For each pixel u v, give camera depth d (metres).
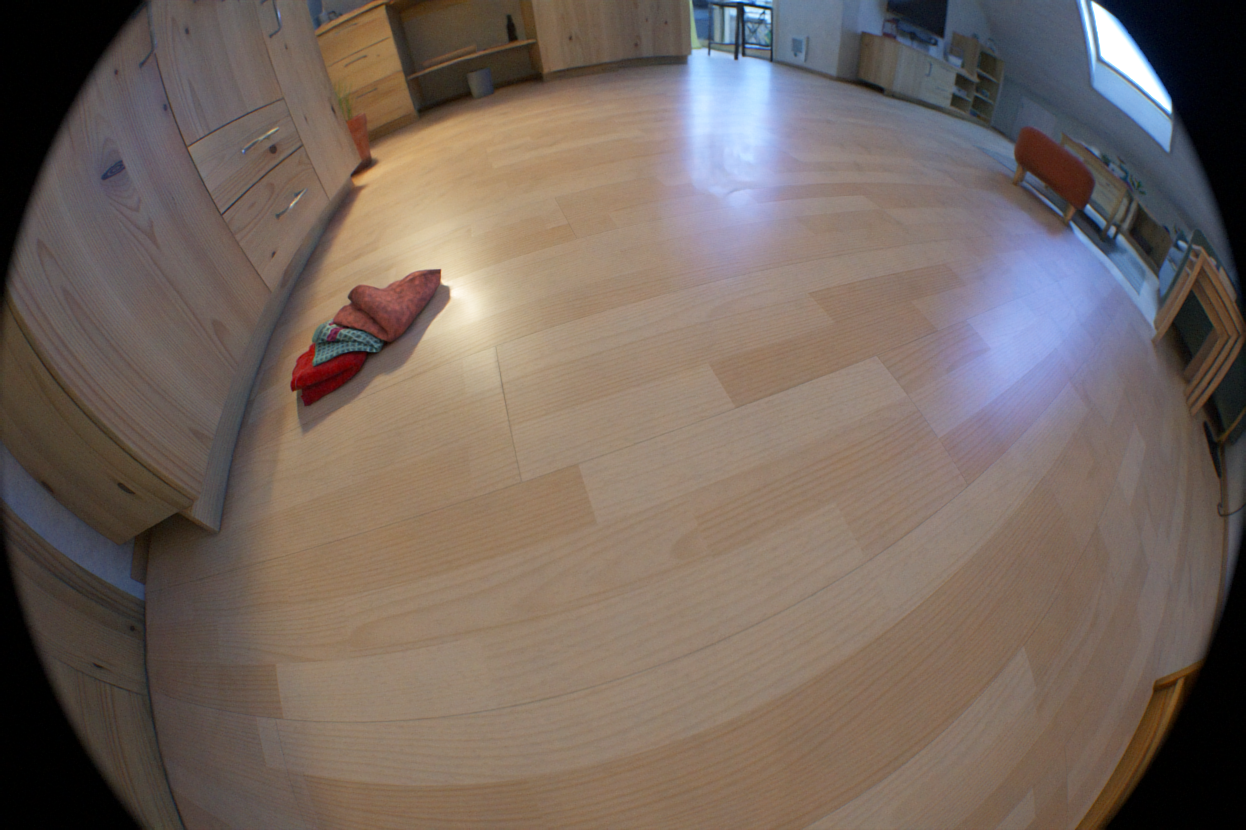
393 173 1.038
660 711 0.239
